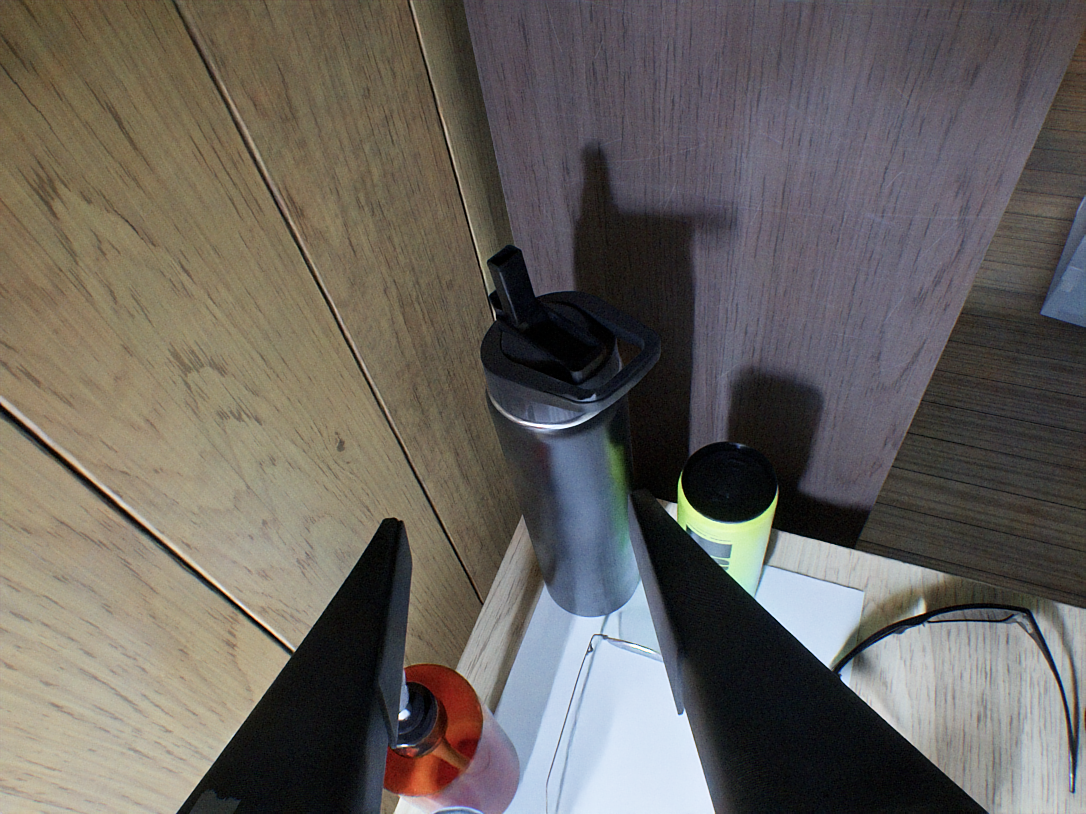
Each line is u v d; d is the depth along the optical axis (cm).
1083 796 46.3
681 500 45.0
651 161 43.4
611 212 47.6
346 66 34.5
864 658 52.8
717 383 57.3
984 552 130.6
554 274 54.2
